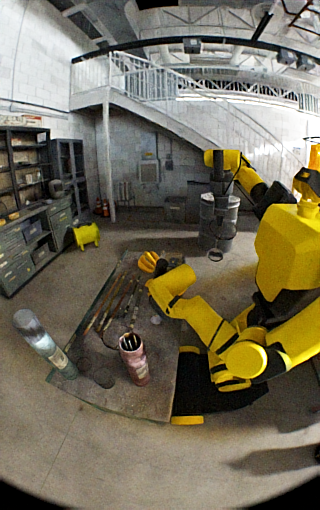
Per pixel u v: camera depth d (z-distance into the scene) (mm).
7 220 1600
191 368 851
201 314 322
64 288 1833
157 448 400
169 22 3168
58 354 344
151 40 2317
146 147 4130
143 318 698
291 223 327
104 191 5005
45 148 2505
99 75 4022
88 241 2706
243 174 673
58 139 2456
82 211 3741
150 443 434
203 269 2204
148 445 420
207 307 338
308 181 262
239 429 447
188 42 2155
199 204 3531
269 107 3304
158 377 431
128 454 351
